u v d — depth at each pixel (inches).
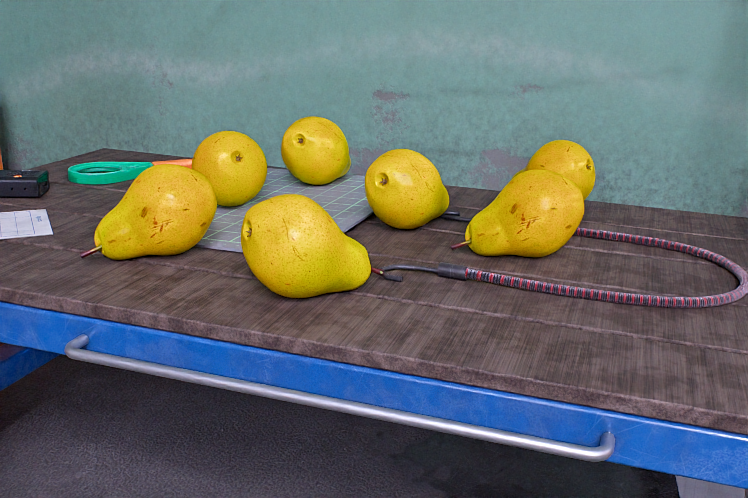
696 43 36.09
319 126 33.94
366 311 22.51
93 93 46.68
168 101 45.29
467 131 40.48
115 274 24.62
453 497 28.67
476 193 35.64
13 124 49.09
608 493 29.21
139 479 29.07
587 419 18.73
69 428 32.15
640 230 30.93
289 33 41.92
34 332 23.32
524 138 39.69
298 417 33.54
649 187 38.51
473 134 40.42
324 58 41.71
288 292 22.36
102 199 32.66
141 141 46.60
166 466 29.90
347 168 36.09
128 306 22.29
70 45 46.23
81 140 47.87
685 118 37.13
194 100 44.76
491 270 26.19
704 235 30.78
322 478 29.50
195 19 43.34
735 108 36.35
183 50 44.09
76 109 47.36
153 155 40.87
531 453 31.54
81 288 23.44
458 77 39.84
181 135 45.66
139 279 24.28
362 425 33.11
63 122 47.91
